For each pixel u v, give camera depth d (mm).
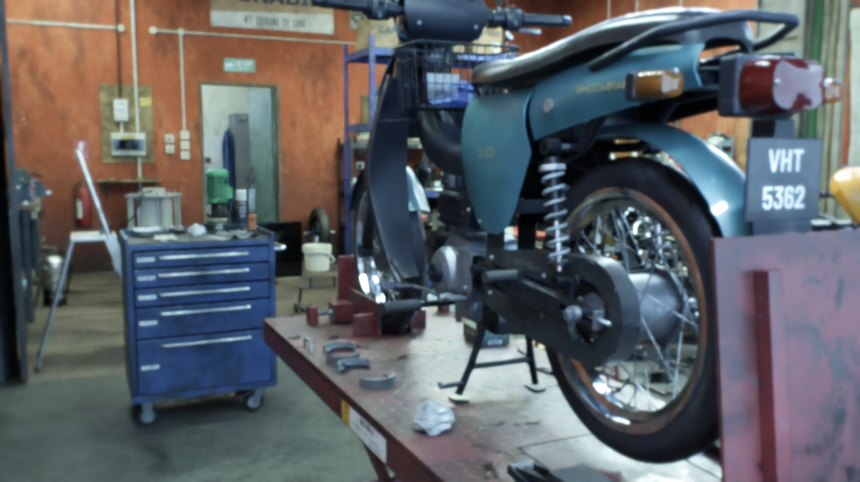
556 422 1705
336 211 9195
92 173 8018
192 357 3614
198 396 4049
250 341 3723
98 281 7562
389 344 2386
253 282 3698
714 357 1194
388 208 2153
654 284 1399
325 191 9110
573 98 1369
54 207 7902
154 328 3527
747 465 888
